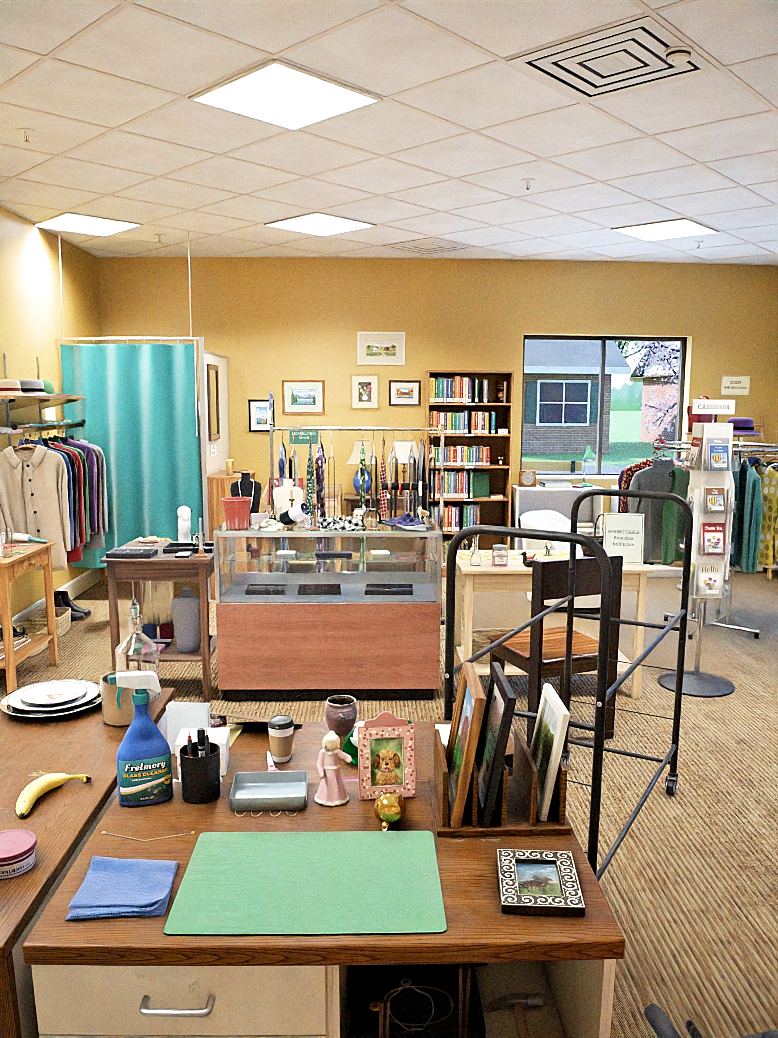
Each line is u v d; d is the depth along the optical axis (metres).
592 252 7.079
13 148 4.122
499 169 4.546
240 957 1.190
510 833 1.501
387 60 3.073
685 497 5.468
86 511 5.540
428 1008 1.556
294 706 4.410
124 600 6.705
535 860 1.394
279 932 1.217
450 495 7.529
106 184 4.864
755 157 4.229
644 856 2.945
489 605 6.610
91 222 5.861
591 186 4.894
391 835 1.499
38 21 2.709
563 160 4.365
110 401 6.470
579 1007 1.399
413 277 7.475
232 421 7.628
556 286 7.524
